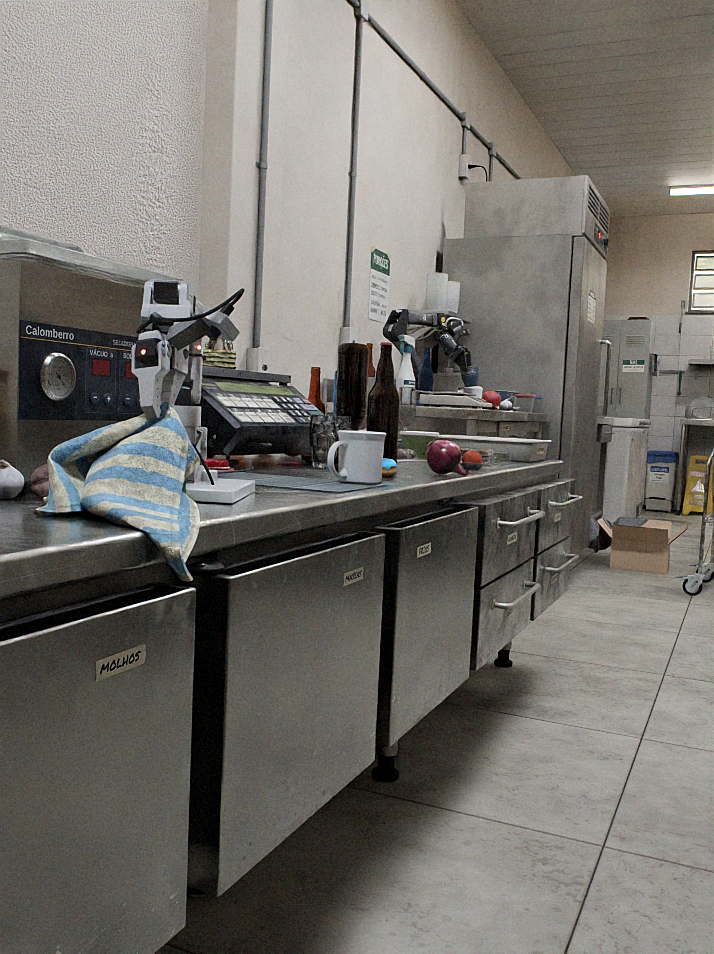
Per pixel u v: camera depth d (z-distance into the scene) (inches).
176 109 94.23
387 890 60.15
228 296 99.01
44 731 28.43
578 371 163.00
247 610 39.71
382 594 54.63
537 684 108.57
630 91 214.50
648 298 343.04
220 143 98.23
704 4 168.09
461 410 121.72
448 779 79.02
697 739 91.89
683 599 165.75
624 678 112.74
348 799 74.03
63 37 78.56
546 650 124.72
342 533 54.95
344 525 55.14
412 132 156.27
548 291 162.50
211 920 55.67
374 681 54.46
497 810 73.21
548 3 170.94
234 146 97.91
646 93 215.27
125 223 88.08
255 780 41.51
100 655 30.70
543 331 163.23
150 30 89.37
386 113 145.23
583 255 159.76
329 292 130.80
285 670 43.51
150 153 90.82
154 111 90.91
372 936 54.77
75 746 29.84
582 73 204.81
